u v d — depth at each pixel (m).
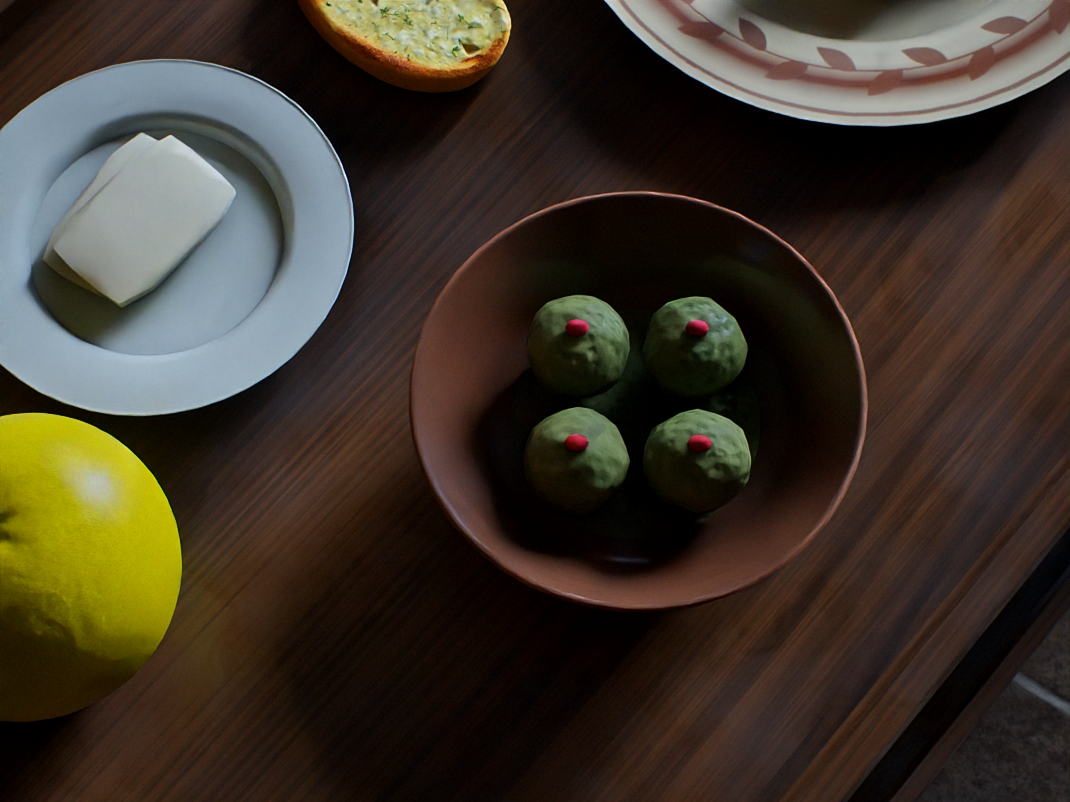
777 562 0.768
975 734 1.573
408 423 0.843
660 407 0.824
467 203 0.881
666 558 0.797
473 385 0.821
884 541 0.819
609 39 0.910
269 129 0.879
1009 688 1.586
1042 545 0.794
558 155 0.889
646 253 0.837
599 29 0.912
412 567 0.819
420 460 0.787
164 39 0.915
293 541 0.824
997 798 1.554
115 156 0.876
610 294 0.842
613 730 0.793
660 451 0.784
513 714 0.796
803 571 0.815
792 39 0.888
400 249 0.873
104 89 0.887
